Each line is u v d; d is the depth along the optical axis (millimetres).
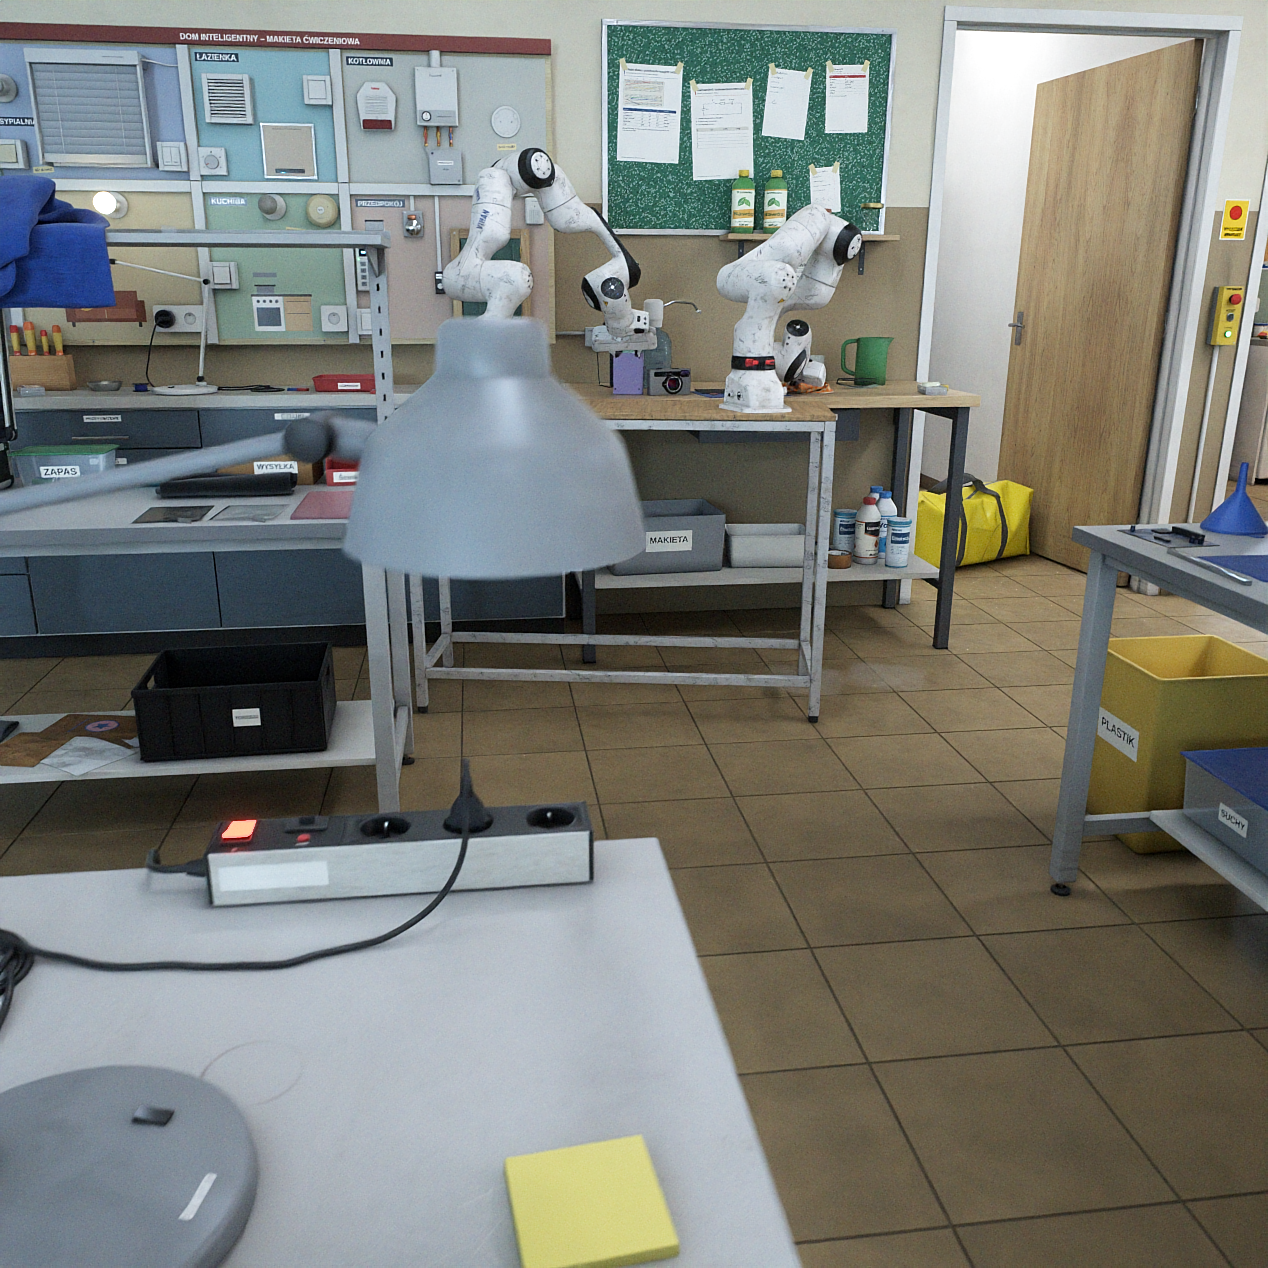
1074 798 2230
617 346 3453
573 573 4128
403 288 3761
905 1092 1737
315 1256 549
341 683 3507
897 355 4110
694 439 4103
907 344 4103
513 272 3004
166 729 2462
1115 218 4511
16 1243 528
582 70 3689
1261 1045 1851
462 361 407
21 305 2204
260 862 847
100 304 2213
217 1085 666
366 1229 565
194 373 3808
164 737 2467
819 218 3053
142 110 3421
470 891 880
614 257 3310
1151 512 4475
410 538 394
